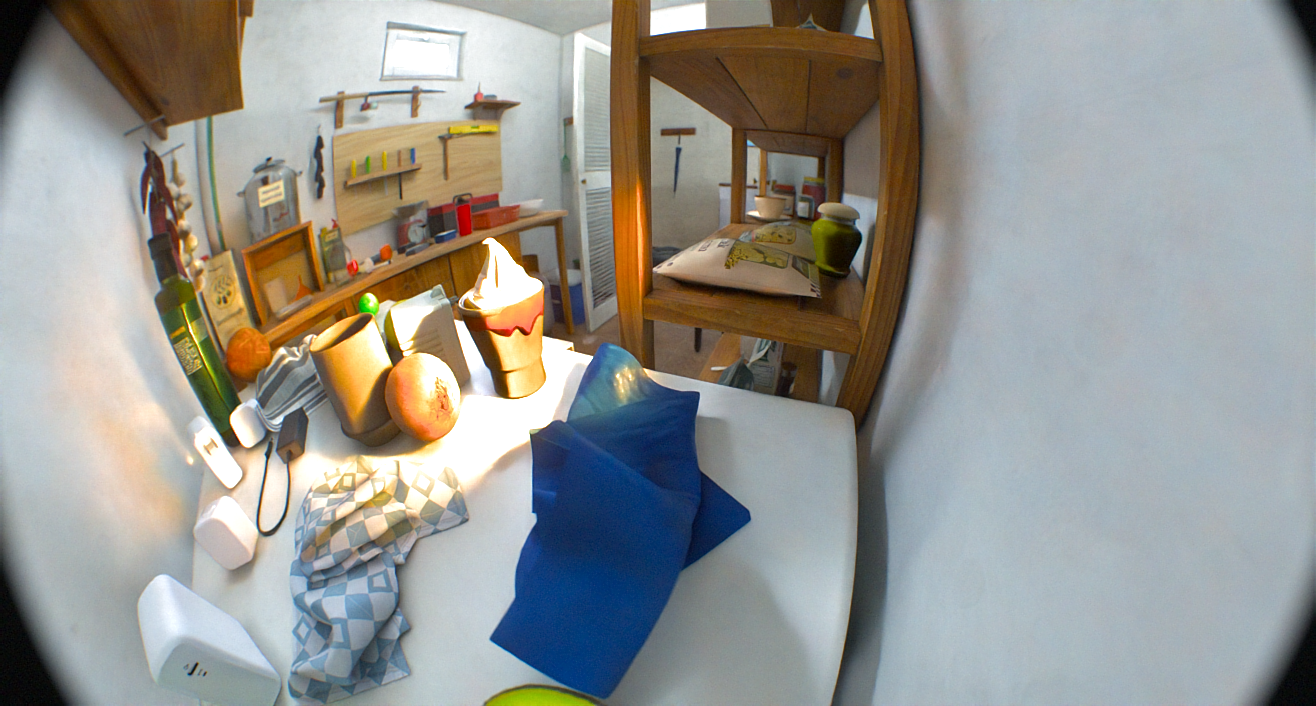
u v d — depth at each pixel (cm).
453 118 136.5
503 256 25.2
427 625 8.9
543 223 178.7
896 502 18.0
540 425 25.8
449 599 11.0
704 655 10.2
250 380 20.9
